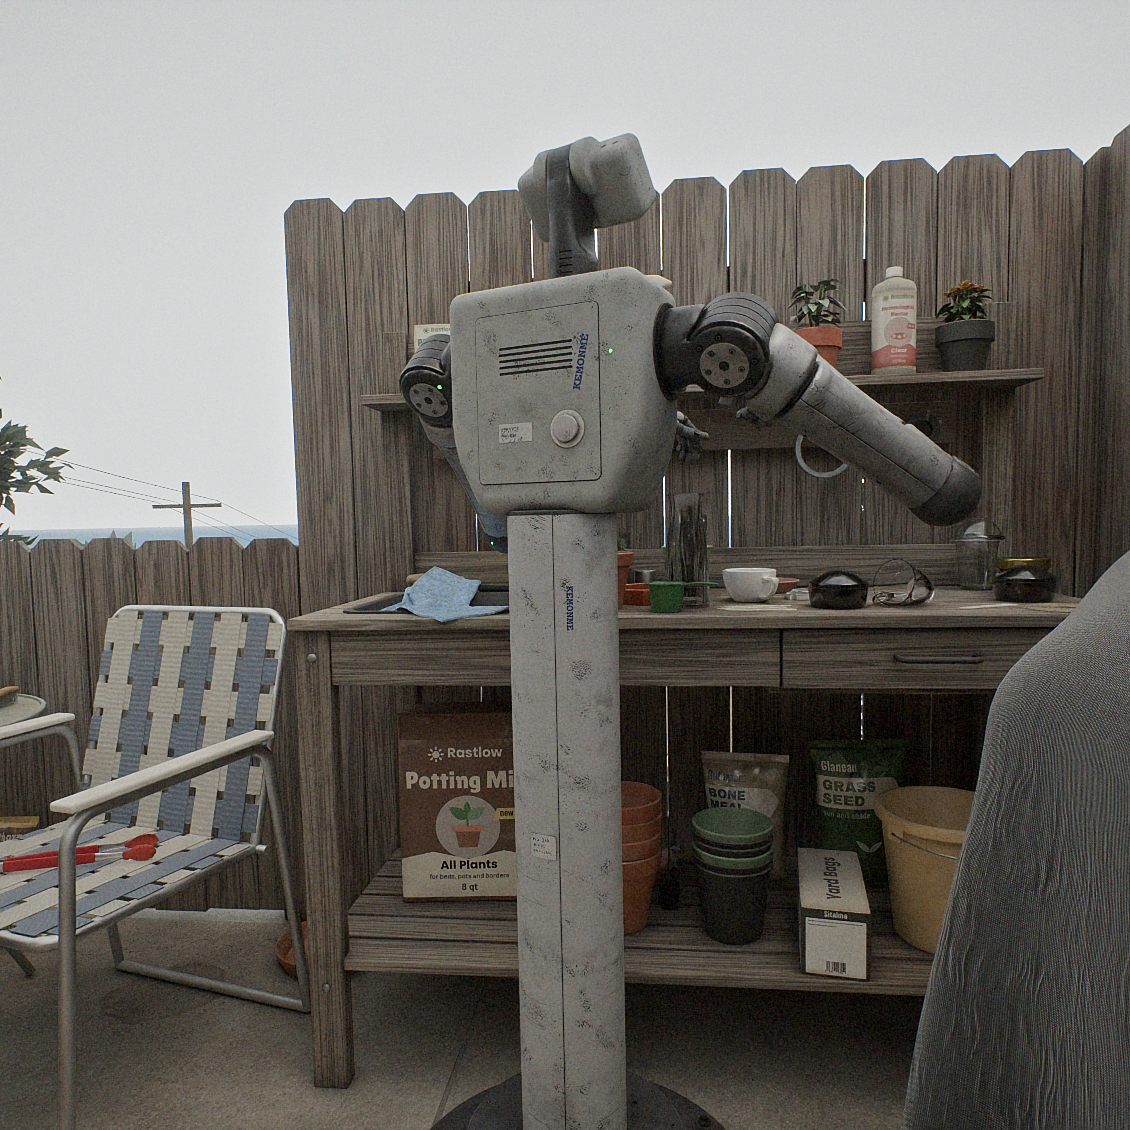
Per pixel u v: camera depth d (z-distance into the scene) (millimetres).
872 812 1711
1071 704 514
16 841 1633
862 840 1711
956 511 1068
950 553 1791
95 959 1949
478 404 1087
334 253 1963
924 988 1358
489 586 1816
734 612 1379
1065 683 527
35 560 2109
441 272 1937
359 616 1436
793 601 1530
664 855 1832
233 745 1484
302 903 2095
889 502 1858
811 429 1044
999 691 608
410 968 1459
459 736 1662
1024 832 550
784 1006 1705
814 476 1788
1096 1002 480
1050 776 530
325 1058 1485
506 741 1661
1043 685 550
